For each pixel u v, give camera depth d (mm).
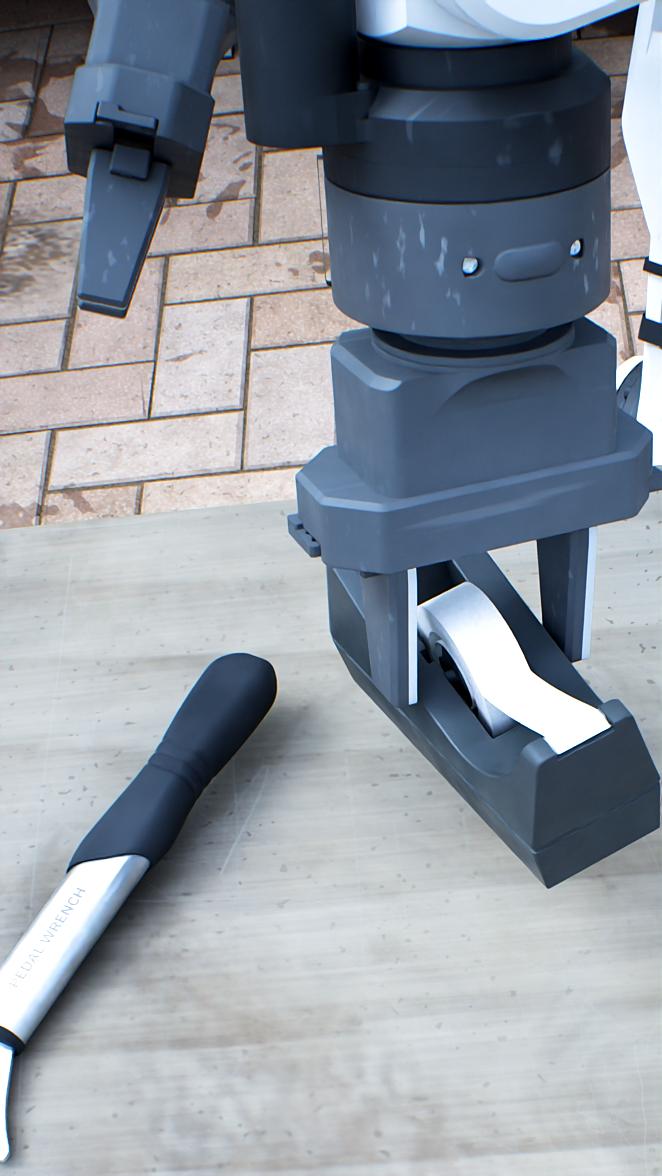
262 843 760
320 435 2167
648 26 975
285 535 870
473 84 551
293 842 759
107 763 793
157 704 811
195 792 755
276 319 2310
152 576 860
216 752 757
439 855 750
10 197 2540
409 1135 674
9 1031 696
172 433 2192
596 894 732
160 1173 672
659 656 806
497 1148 668
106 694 817
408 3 526
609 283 610
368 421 612
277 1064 696
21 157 2596
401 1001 709
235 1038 705
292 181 2500
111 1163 676
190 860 758
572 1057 689
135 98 726
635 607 825
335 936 730
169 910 743
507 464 630
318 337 2281
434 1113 679
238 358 2268
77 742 801
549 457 635
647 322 1052
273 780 780
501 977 712
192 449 2171
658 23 981
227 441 2174
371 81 552
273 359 2262
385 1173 666
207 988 719
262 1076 694
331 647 824
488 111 547
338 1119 680
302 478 637
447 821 760
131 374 2266
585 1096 678
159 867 757
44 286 2397
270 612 840
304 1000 713
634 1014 698
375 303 587
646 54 981
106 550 873
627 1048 689
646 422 1089
